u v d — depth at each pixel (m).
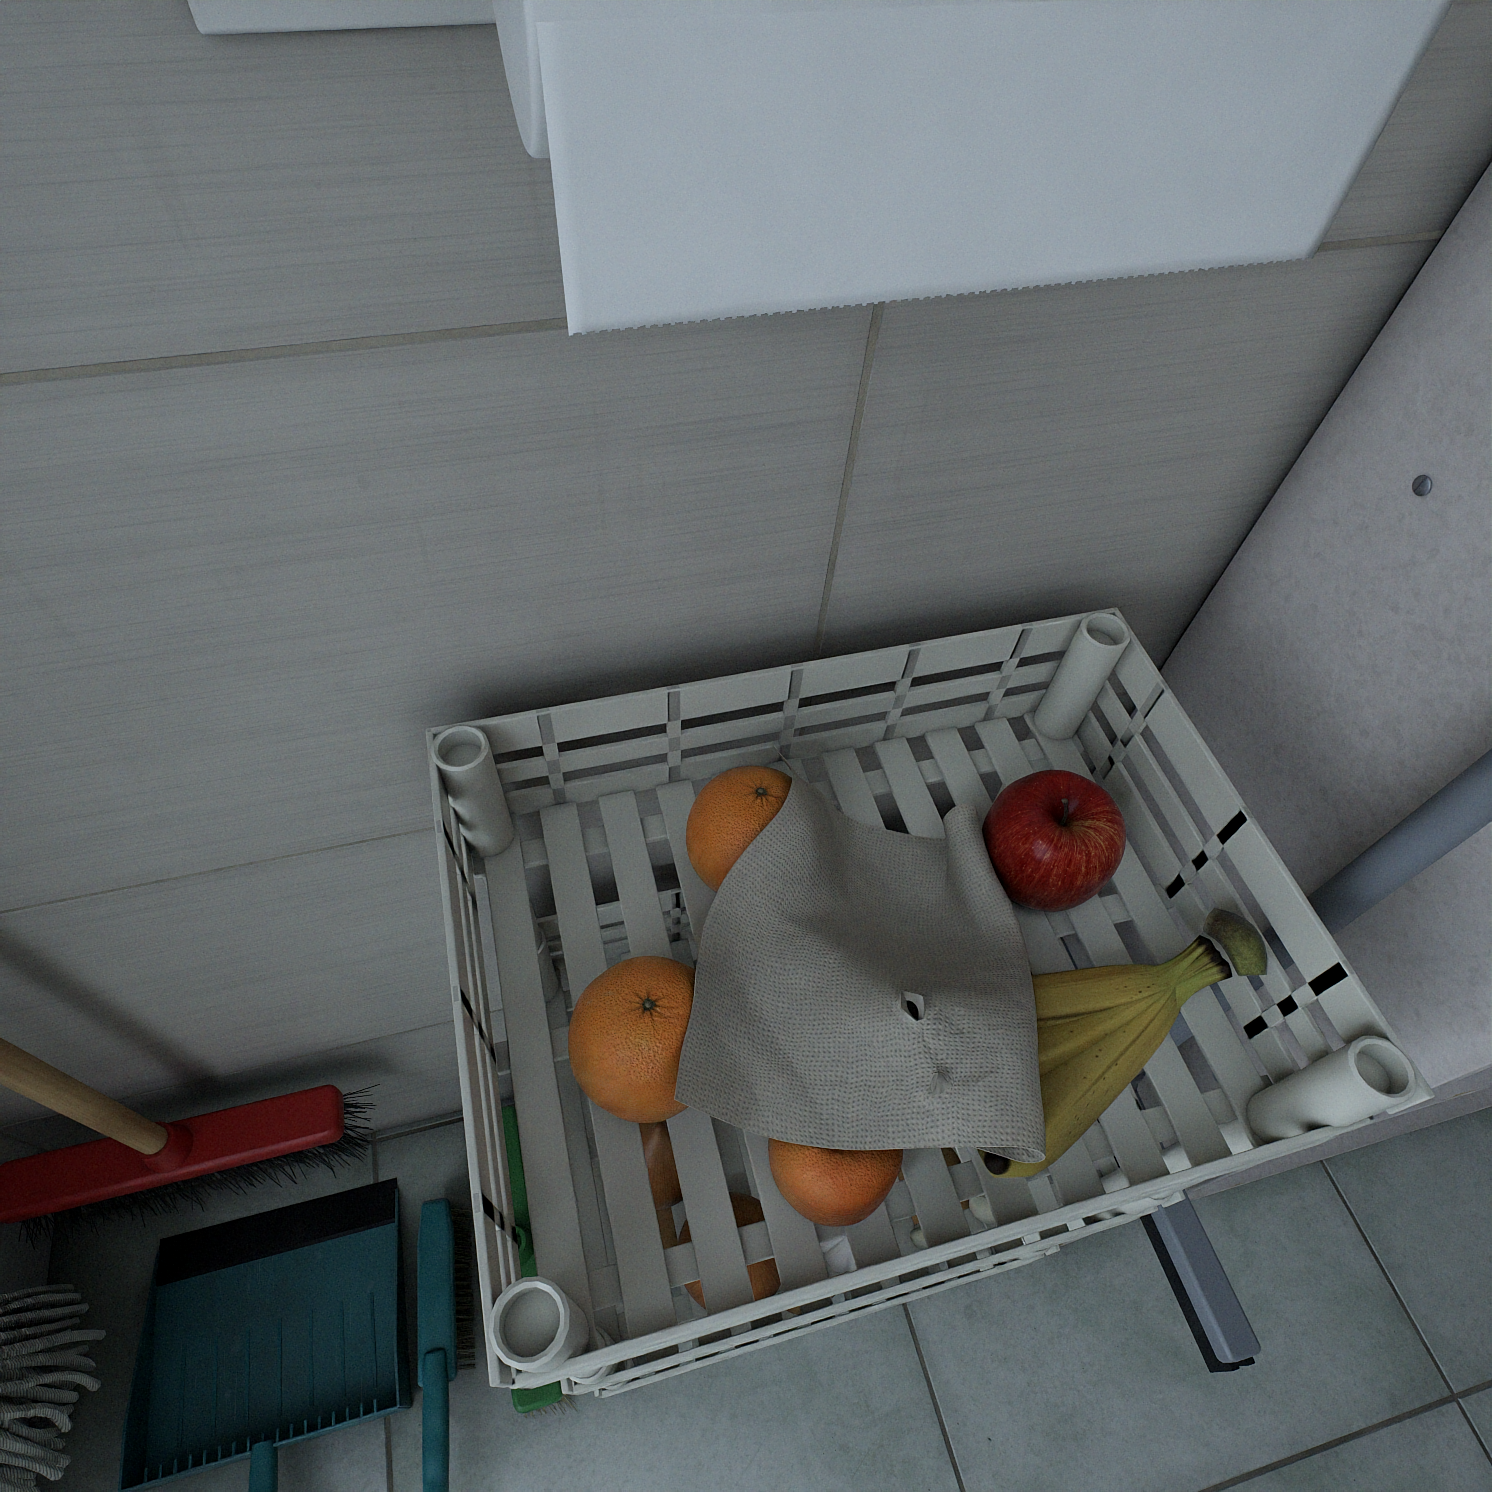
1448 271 0.429
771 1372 0.969
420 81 0.285
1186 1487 0.933
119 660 0.433
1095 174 0.232
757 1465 0.925
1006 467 0.482
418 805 0.586
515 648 0.495
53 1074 0.634
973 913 0.525
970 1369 0.979
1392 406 0.468
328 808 0.565
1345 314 0.458
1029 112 0.216
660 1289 0.431
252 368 0.342
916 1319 1.002
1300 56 0.222
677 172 0.206
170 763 0.498
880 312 0.391
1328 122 0.237
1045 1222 0.411
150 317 0.319
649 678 0.545
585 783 0.563
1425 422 0.453
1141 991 0.479
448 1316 0.930
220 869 0.587
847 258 0.233
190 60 0.267
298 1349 0.956
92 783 0.494
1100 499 0.521
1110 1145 0.479
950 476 0.477
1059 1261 1.041
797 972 0.469
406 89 0.286
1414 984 0.518
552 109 0.190
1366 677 0.512
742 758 0.586
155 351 0.328
